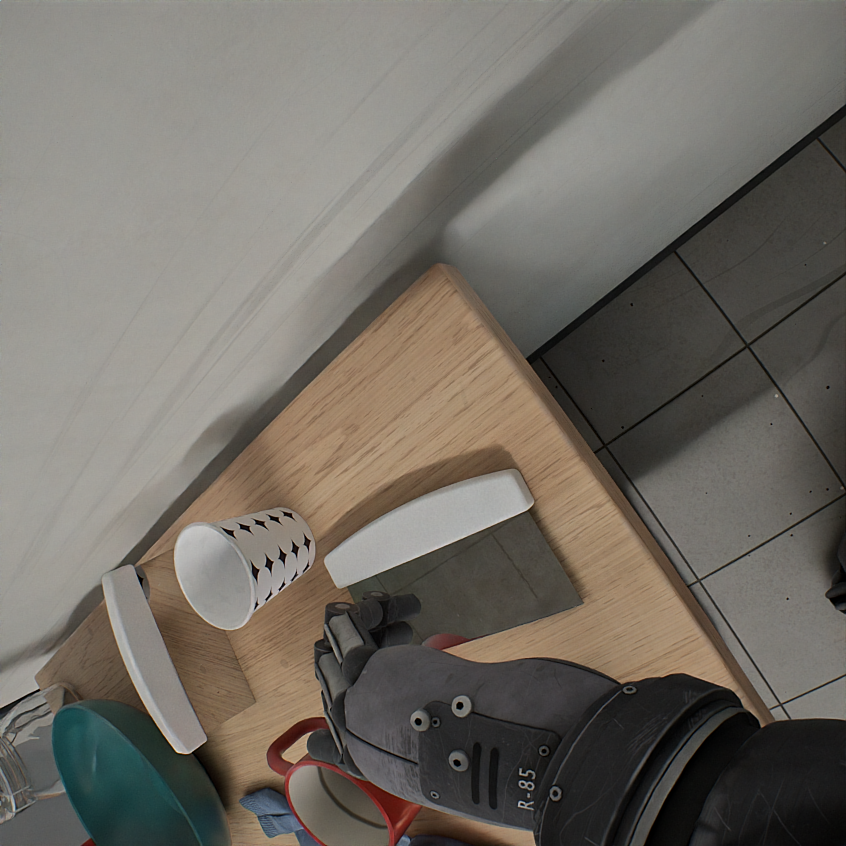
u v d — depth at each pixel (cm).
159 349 27.8
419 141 25.8
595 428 105.2
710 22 30.0
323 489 40.1
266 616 44.8
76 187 16.2
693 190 65.0
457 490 33.9
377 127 23.1
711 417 95.9
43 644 66.1
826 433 87.7
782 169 84.5
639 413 101.3
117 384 27.9
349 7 16.5
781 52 40.5
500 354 33.2
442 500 34.4
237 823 52.8
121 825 56.5
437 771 15.0
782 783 9.0
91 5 11.7
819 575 90.8
